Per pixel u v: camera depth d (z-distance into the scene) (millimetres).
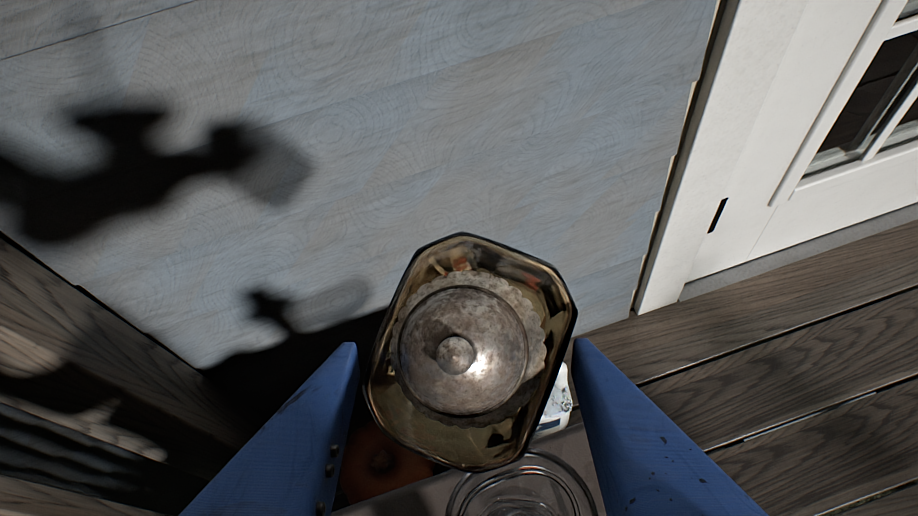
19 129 457
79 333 589
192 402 777
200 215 589
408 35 492
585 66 587
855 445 1012
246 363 871
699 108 701
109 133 481
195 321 747
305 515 116
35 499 548
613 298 1100
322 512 120
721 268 1186
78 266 593
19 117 450
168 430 744
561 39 554
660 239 942
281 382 963
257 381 918
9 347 512
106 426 685
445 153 621
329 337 883
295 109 515
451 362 125
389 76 517
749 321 1147
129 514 676
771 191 976
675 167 811
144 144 498
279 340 851
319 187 606
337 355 163
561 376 944
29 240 552
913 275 1153
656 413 139
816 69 740
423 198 680
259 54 467
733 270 1201
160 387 709
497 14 501
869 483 980
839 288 1158
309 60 483
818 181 989
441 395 136
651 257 1005
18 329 507
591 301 1060
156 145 502
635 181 791
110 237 577
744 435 1043
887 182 1091
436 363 133
